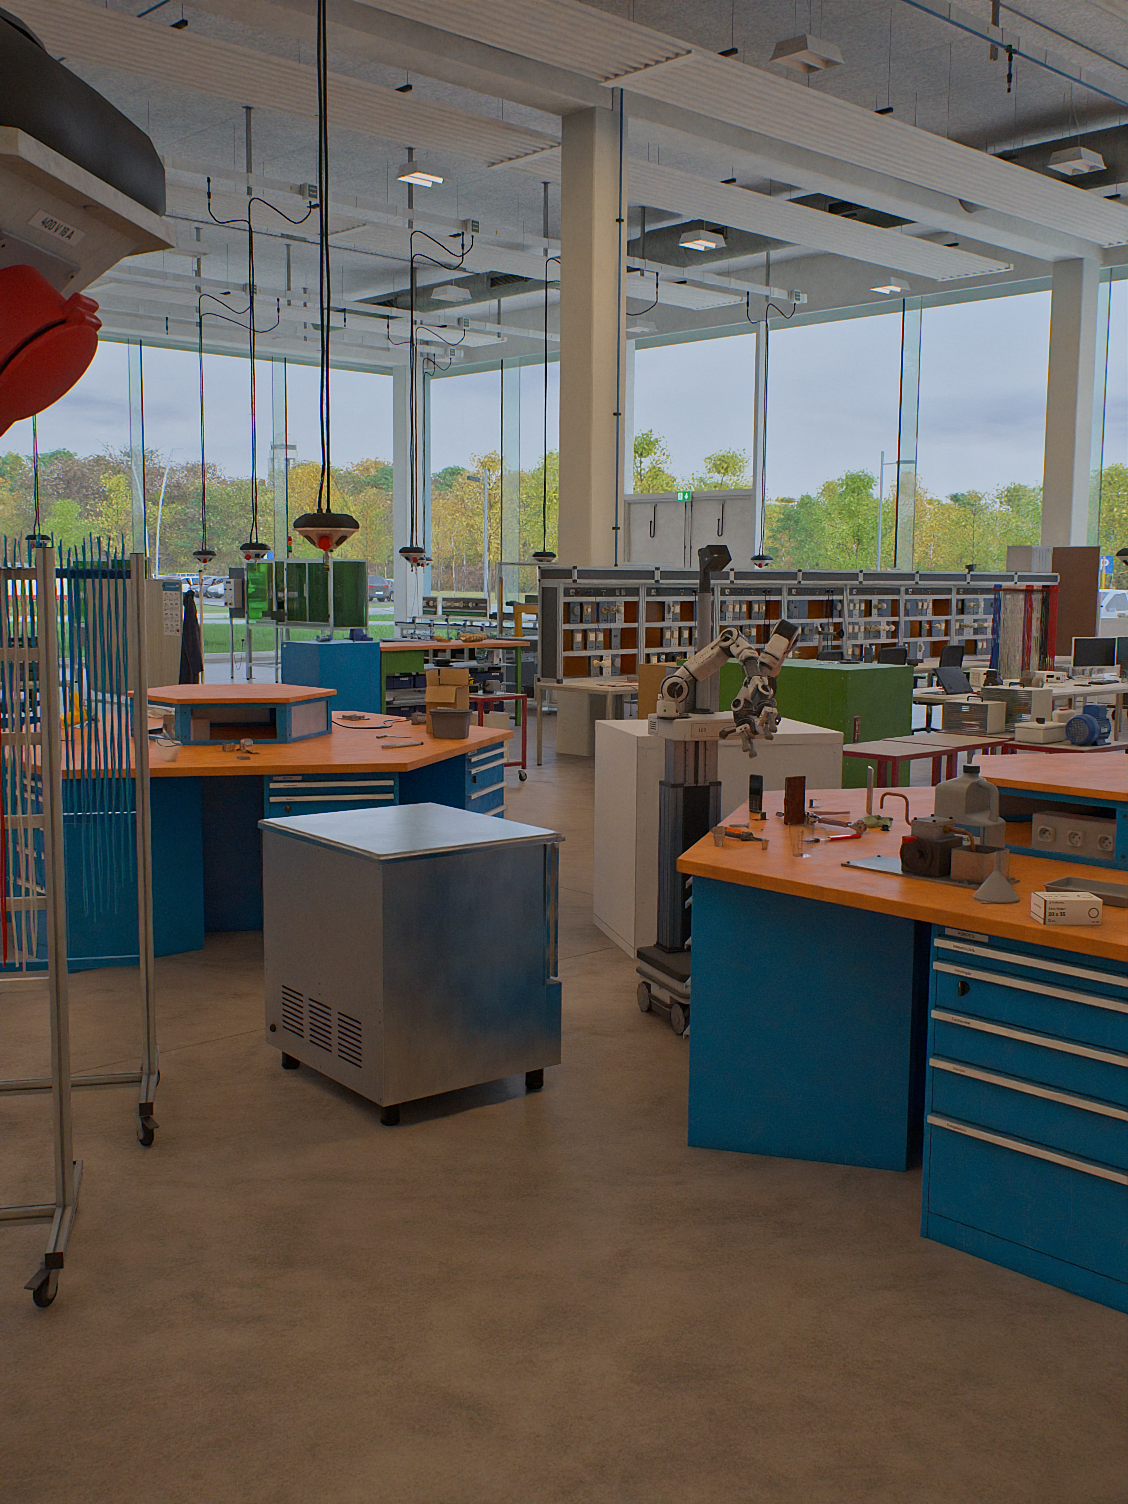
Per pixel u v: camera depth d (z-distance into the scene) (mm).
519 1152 4406
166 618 14770
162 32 11310
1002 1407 3071
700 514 25507
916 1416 3035
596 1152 4411
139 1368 3194
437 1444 2924
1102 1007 3451
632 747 6598
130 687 15423
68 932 6312
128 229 763
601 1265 3688
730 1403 3077
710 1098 4429
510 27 11114
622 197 13760
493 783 7737
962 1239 3778
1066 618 18937
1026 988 3564
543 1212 3993
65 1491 2765
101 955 6419
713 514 25295
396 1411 3038
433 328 25804
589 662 13386
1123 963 3407
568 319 13864
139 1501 2737
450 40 12271
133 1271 3637
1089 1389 3142
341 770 6444
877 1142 4297
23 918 3549
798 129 13641
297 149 17699
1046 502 20182
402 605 30765
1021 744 8624
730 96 12662
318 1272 3639
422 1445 2920
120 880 6449
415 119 13406
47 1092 4584
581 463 13874
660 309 25757
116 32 11312
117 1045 5372
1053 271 19873
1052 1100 3562
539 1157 4370
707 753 5746
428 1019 4608
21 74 634
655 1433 2967
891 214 18163
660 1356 3260
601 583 13256
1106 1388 3146
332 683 15012
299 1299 3503
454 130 13716
